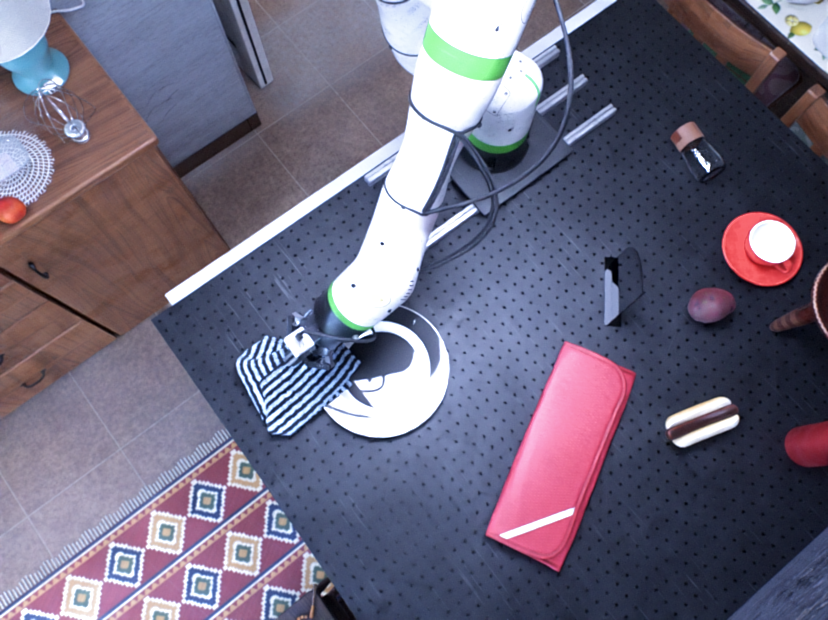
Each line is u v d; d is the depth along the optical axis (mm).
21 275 1560
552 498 1216
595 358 1293
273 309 1346
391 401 1290
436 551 1223
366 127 2430
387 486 1254
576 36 1525
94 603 1988
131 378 2175
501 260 1378
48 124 1470
